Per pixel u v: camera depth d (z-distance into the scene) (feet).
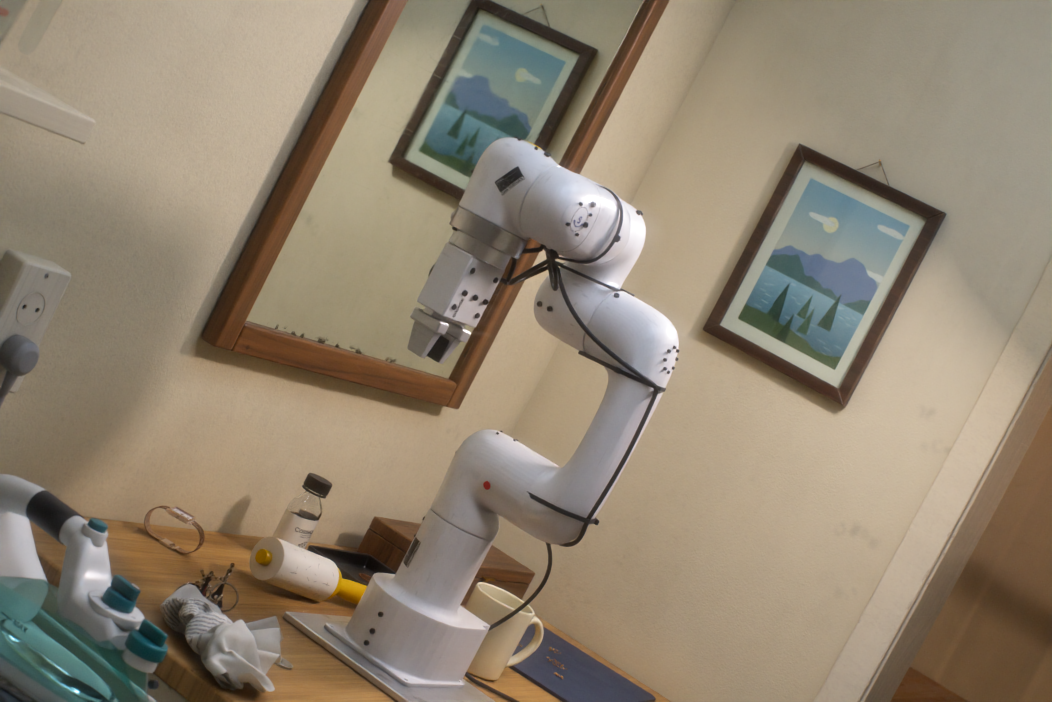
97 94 5.697
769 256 8.548
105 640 4.966
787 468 8.386
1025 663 18.114
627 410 6.354
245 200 6.544
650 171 8.908
